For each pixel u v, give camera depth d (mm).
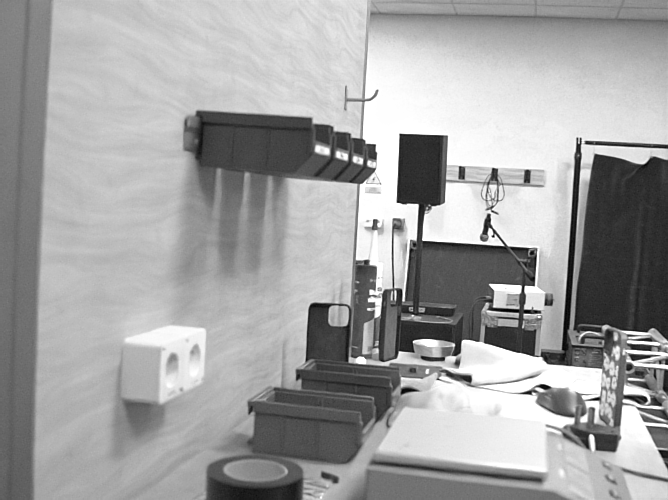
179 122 1149
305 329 1877
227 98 1319
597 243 6478
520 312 4537
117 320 1012
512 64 6842
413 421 1098
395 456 954
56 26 839
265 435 1252
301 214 1783
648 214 6410
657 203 6370
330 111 1969
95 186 940
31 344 835
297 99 1697
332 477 1139
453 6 6607
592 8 6364
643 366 3570
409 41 7007
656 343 4195
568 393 1594
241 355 1466
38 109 820
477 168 6908
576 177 6486
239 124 1187
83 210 918
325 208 1983
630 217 6416
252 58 1419
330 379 1492
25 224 812
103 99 943
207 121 1197
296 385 1729
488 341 4963
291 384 1794
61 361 892
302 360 1870
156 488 1077
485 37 6879
